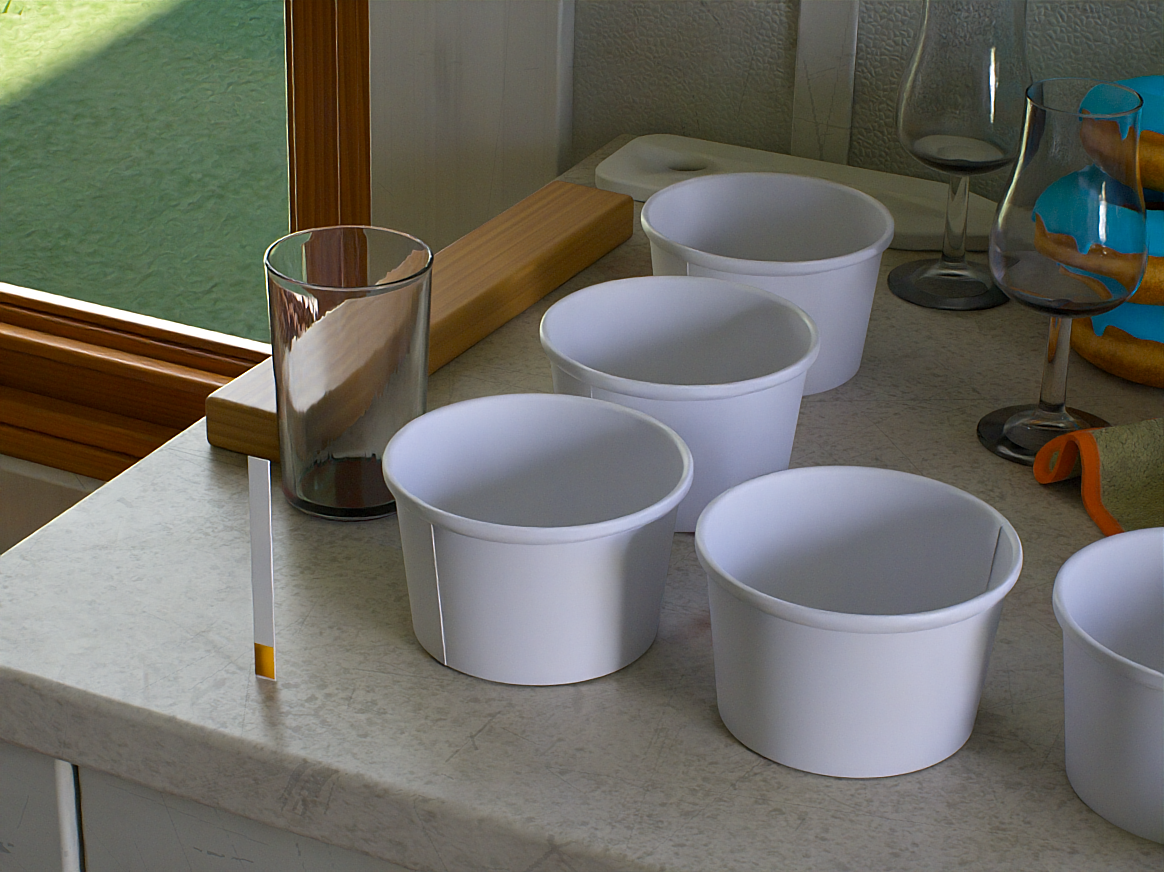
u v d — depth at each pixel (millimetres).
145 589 891
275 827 818
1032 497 964
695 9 1263
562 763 803
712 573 790
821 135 1254
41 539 920
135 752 829
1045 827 778
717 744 814
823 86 1244
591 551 817
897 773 799
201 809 853
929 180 1223
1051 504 960
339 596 889
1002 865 760
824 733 790
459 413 884
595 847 765
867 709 784
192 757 819
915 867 759
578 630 832
